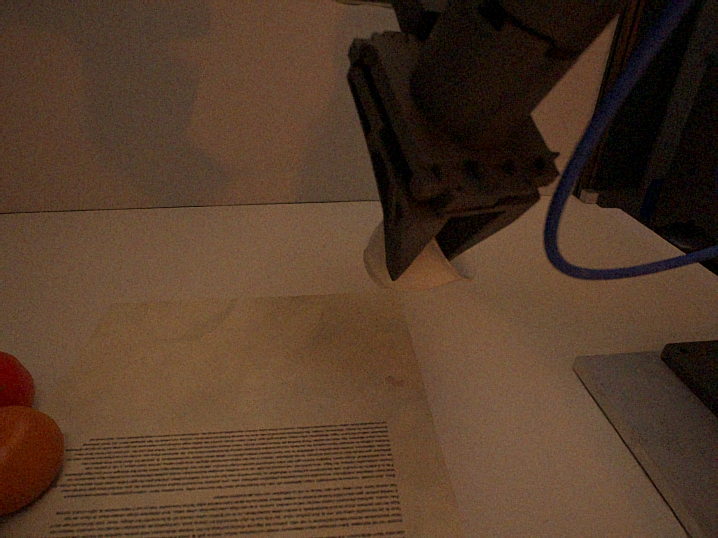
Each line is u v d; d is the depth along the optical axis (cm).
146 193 65.1
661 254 55.0
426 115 19.7
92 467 29.5
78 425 32.4
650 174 283.0
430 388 35.8
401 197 20.6
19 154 60.5
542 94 17.9
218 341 40.5
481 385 36.1
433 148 19.1
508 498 27.9
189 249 55.4
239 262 52.7
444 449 30.9
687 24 240.5
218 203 66.9
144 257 53.6
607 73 61.7
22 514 26.6
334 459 30.2
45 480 26.6
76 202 64.7
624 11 57.7
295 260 53.2
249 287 48.2
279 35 56.1
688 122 184.9
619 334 41.7
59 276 49.8
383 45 21.0
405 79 20.5
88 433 31.8
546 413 33.7
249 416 33.3
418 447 31.0
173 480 28.7
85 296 46.5
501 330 42.2
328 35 56.7
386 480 28.9
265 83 58.9
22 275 50.0
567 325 42.8
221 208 66.2
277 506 27.3
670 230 163.7
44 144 60.1
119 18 53.5
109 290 47.5
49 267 51.5
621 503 27.6
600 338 41.2
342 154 64.9
